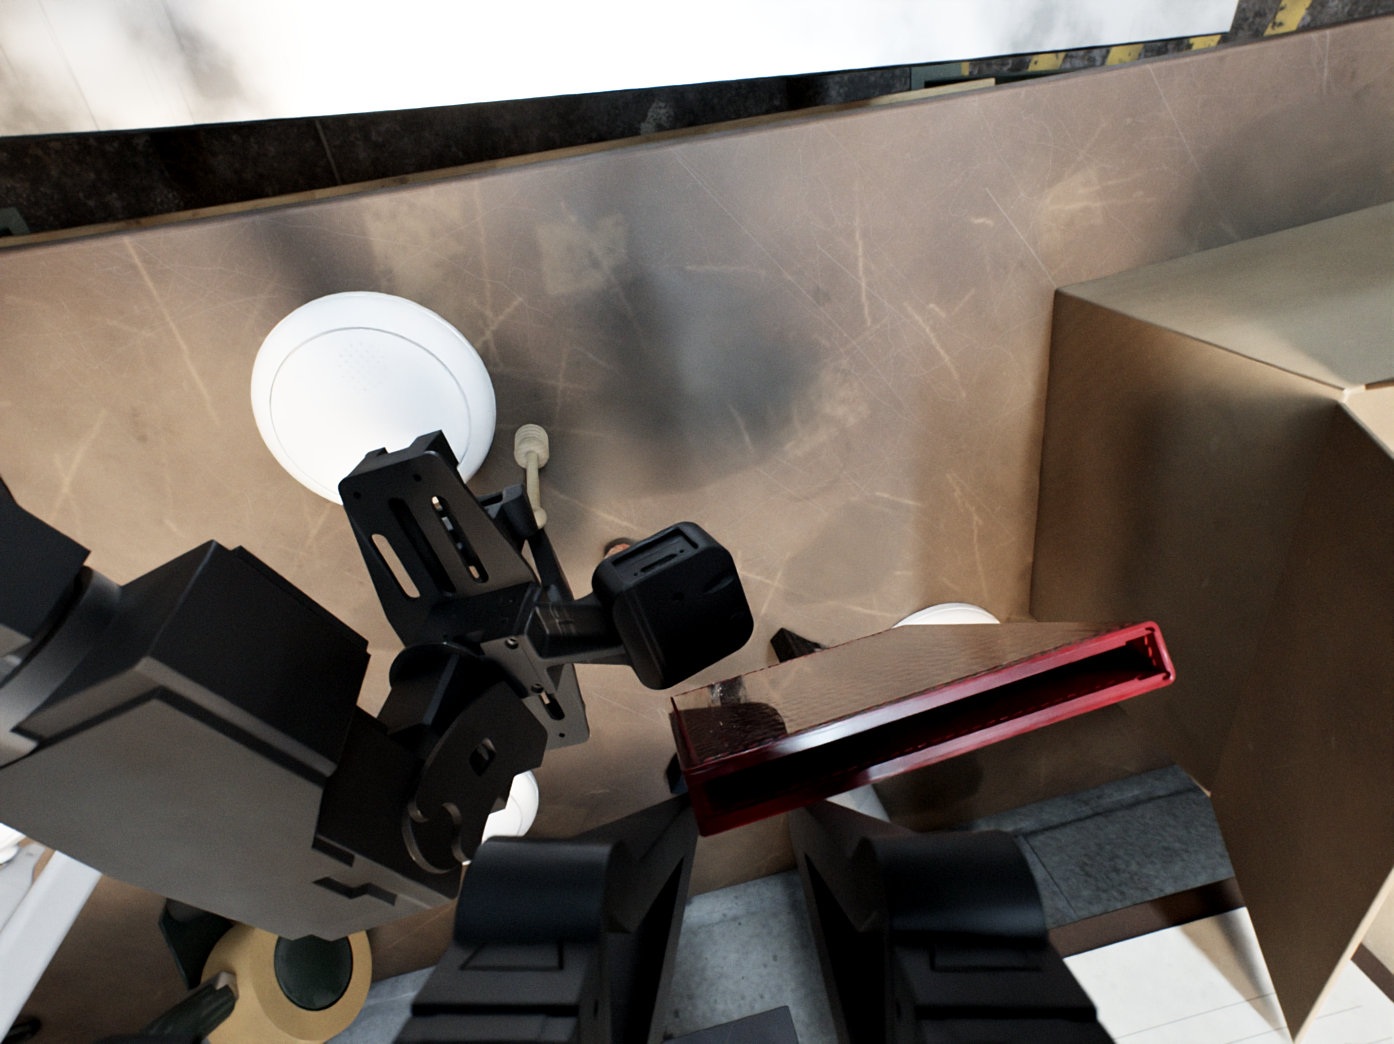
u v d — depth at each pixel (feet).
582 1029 0.269
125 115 1.266
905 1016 0.273
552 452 1.521
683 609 0.828
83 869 1.168
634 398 1.496
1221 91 1.412
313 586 1.569
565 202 1.284
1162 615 1.493
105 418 1.316
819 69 1.436
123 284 1.216
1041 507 1.837
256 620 0.484
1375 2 4.262
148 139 3.459
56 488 1.362
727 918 2.410
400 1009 2.297
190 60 1.245
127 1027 2.192
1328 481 1.030
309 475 1.355
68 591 0.470
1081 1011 0.252
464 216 1.264
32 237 2.966
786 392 1.556
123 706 0.421
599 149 3.198
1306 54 1.410
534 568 1.656
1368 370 1.035
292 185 3.659
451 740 0.705
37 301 1.206
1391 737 0.883
